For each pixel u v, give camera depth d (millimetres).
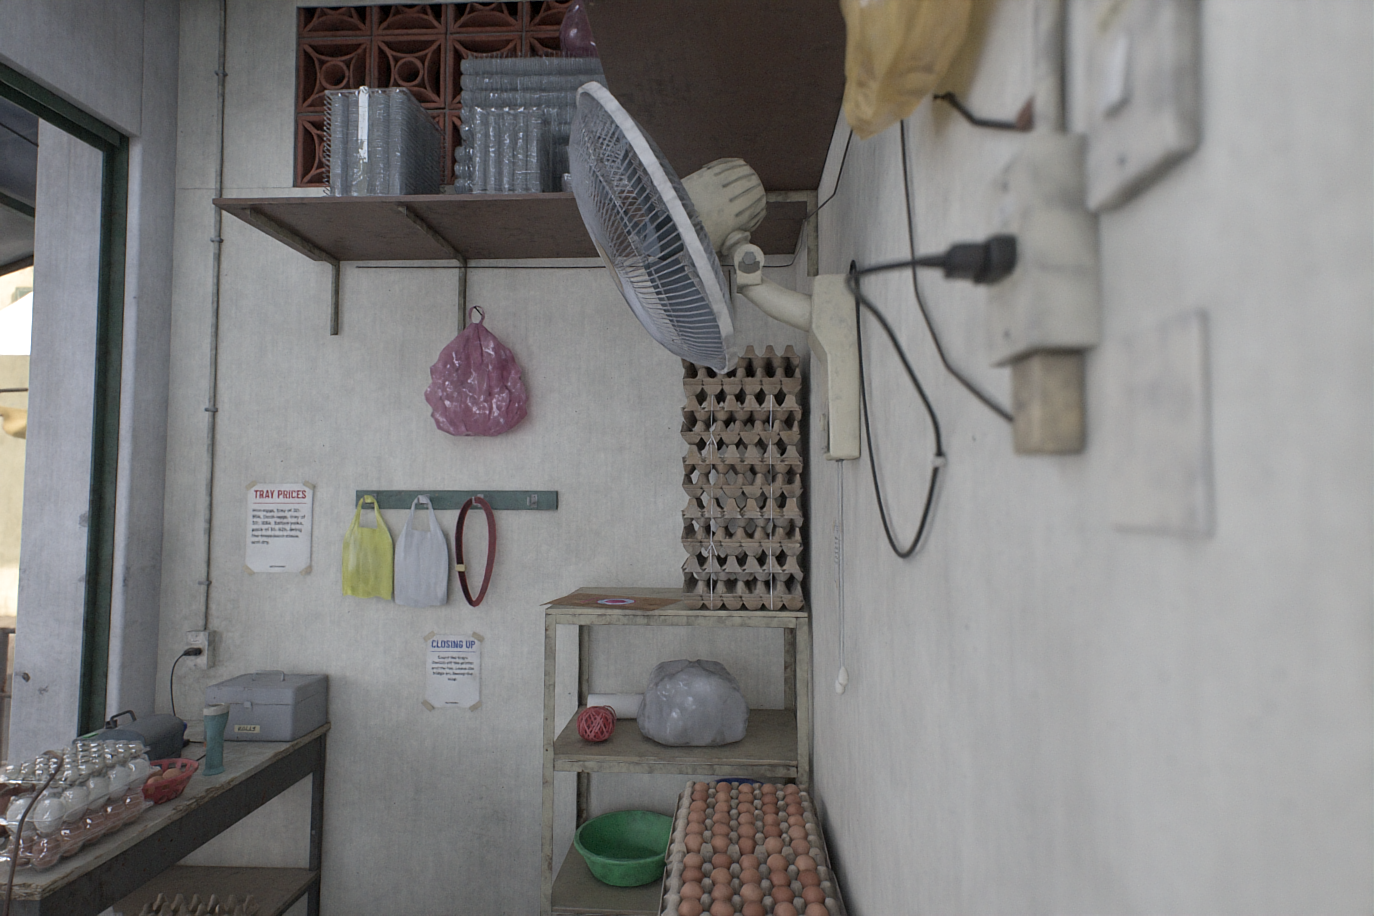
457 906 2214
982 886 575
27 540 2208
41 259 2251
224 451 2331
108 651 2174
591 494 2252
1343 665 238
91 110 2098
